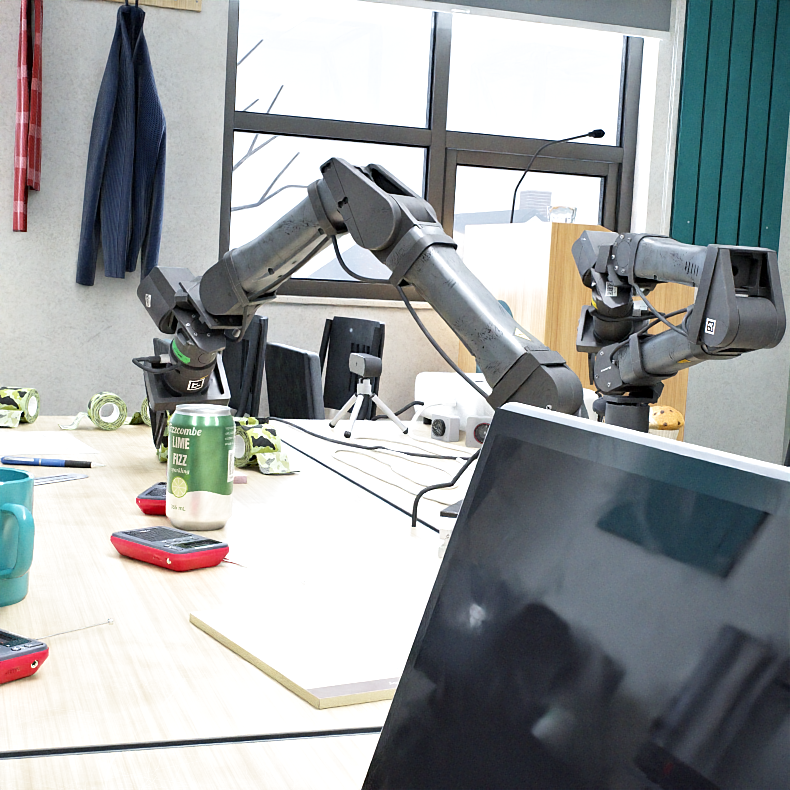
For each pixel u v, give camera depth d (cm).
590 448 45.0
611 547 42.0
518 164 418.5
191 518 129.0
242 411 331.0
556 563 44.5
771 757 33.1
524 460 48.6
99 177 352.9
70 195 364.1
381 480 167.5
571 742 40.5
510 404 51.2
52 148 361.2
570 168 424.6
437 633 50.1
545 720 42.1
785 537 35.2
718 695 35.5
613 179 430.1
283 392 360.0
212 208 377.4
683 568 38.5
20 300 362.7
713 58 423.4
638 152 429.1
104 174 355.1
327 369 383.4
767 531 35.9
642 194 426.0
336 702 79.8
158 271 160.3
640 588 40.0
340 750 72.8
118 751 70.9
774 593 34.9
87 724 74.7
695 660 36.7
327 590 108.8
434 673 49.3
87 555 116.7
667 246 169.2
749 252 159.5
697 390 436.9
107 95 351.0
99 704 78.1
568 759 40.4
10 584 98.5
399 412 228.4
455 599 49.7
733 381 441.1
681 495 39.7
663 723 37.1
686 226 426.8
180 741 73.0
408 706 50.2
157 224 358.8
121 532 117.6
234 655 89.3
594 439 45.0
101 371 372.0
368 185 140.0
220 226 388.2
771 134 433.6
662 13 416.0
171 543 114.0
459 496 158.6
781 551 35.2
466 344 136.7
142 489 151.6
